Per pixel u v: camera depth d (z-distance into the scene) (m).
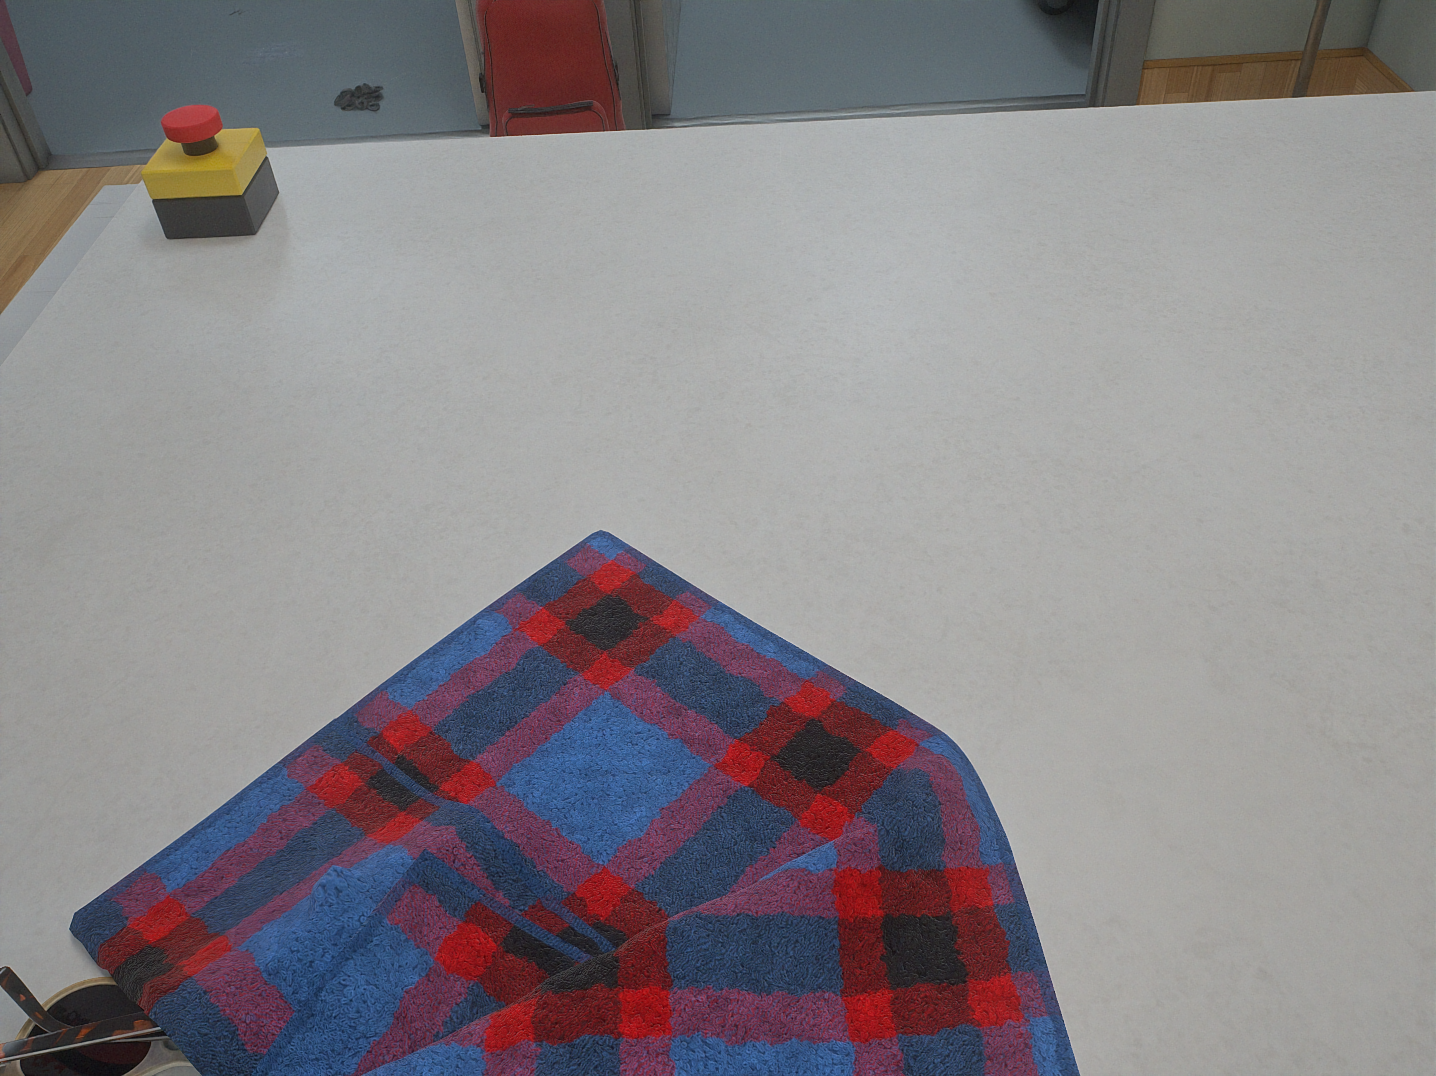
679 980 0.437
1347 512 0.635
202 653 0.601
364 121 2.792
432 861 0.469
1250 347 0.748
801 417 0.718
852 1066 0.432
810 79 2.844
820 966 0.455
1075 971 0.458
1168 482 0.660
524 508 0.670
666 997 0.432
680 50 3.013
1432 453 0.667
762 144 0.989
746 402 0.732
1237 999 0.447
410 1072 0.409
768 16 3.154
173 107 2.907
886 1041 0.438
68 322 0.838
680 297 0.823
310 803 0.522
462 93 2.883
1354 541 0.619
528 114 2.318
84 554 0.660
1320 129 0.960
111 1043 0.441
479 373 0.768
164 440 0.733
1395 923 0.466
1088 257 0.835
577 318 0.810
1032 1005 0.445
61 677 0.594
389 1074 0.408
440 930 0.455
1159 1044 0.436
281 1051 0.421
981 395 0.726
